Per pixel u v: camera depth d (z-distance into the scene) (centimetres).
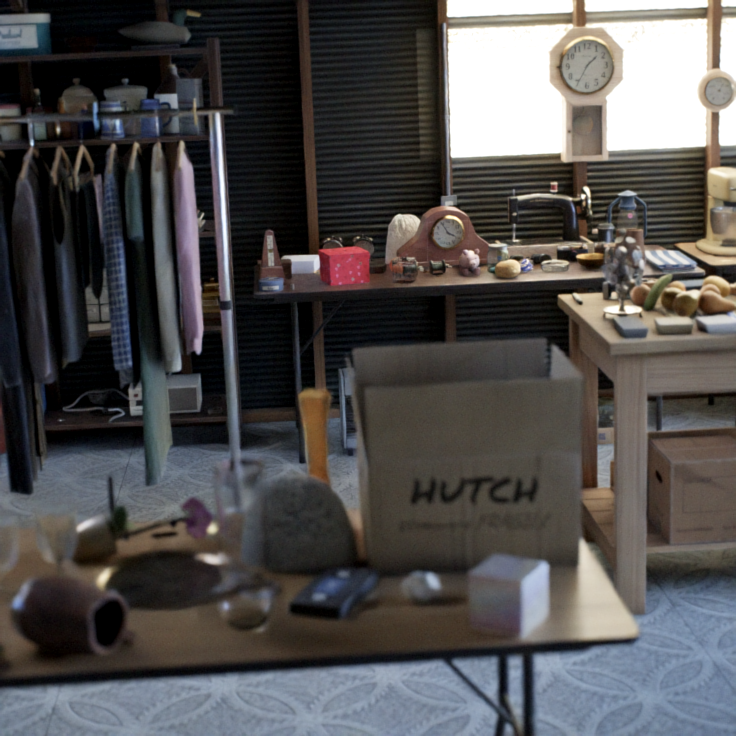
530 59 653.8
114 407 650.3
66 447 646.6
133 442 650.2
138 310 432.8
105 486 588.7
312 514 282.3
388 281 598.7
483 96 655.9
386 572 280.0
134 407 632.8
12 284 436.2
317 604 262.0
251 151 655.0
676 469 436.8
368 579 272.6
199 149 652.8
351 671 411.7
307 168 648.8
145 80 644.1
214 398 660.8
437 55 647.1
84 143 598.8
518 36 650.7
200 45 642.7
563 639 249.1
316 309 663.8
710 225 646.1
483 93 655.4
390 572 280.0
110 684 409.6
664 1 651.5
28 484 441.0
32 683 243.6
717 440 456.9
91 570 290.1
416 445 274.1
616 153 665.4
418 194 664.4
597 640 248.6
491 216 668.6
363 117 654.8
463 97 655.4
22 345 444.4
